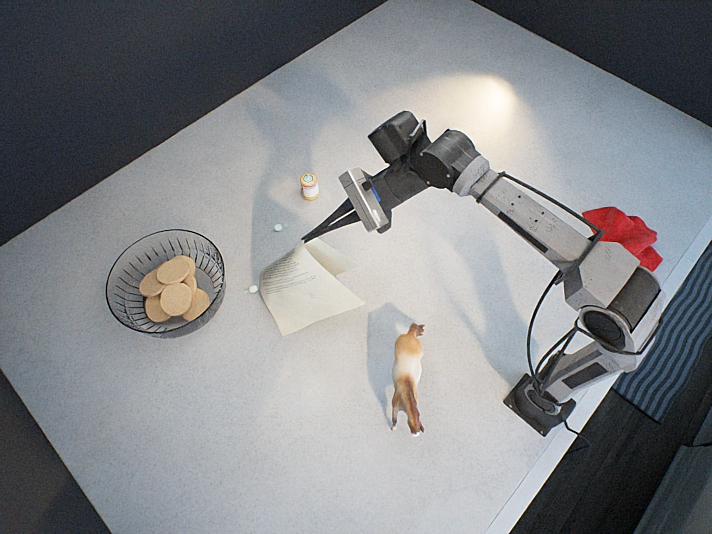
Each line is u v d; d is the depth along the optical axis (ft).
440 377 3.025
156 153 3.940
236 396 2.954
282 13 4.095
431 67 4.501
